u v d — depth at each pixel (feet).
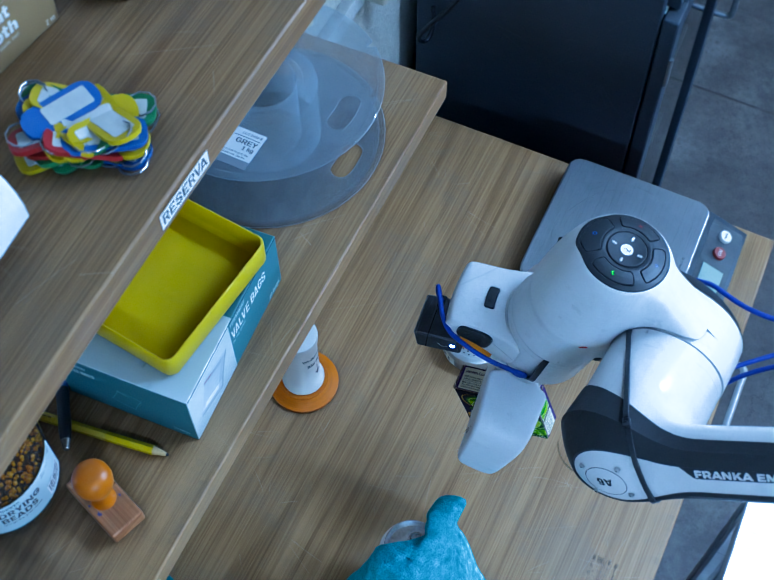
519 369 3.193
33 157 1.910
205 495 2.685
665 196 4.818
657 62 4.841
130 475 2.707
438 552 3.597
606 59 4.967
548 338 3.018
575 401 2.857
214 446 2.743
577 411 2.798
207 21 2.115
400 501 4.294
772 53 9.172
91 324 1.823
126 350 2.637
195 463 2.721
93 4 2.146
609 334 2.905
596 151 5.488
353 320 4.702
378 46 5.240
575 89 5.210
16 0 1.999
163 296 2.720
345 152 3.196
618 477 2.755
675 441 2.655
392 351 4.625
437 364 4.591
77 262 1.842
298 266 3.004
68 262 1.842
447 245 4.884
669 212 4.775
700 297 2.873
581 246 2.789
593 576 4.130
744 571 4.469
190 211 2.818
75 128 1.901
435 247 4.880
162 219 1.920
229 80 2.037
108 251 1.852
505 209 4.976
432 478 4.340
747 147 8.666
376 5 5.001
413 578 3.583
